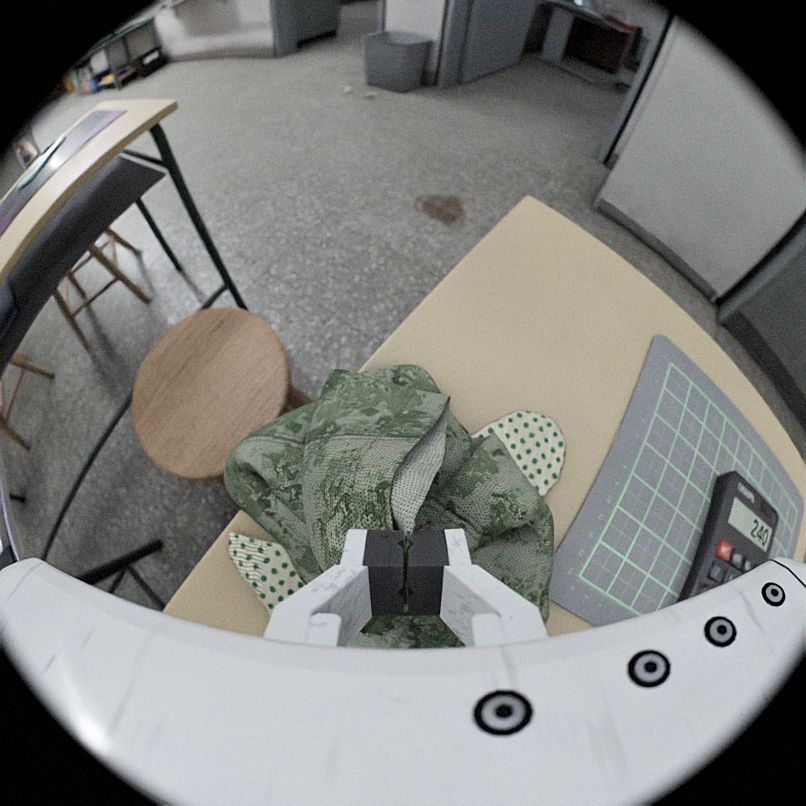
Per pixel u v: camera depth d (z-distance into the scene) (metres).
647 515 0.207
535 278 0.262
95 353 1.013
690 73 0.520
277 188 1.276
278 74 1.729
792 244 0.679
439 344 0.239
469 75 1.662
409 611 0.085
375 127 1.450
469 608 0.073
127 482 0.890
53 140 1.813
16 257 0.280
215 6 1.343
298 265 1.148
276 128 1.442
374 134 1.426
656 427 0.227
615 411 0.232
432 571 0.081
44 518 0.804
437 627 0.174
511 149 1.449
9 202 0.319
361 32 2.148
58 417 0.927
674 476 0.216
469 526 0.169
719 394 0.241
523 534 0.176
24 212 0.298
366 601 0.082
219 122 1.490
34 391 0.946
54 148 0.357
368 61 1.462
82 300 1.084
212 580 0.184
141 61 1.812
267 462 0.179
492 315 0.249
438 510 0.176
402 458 0.131
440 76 1.574
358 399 0.195
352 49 1.921
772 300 0.886
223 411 0.526
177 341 0.557
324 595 0.069
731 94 0.455
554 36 1.805
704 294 1.261
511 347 0.242
